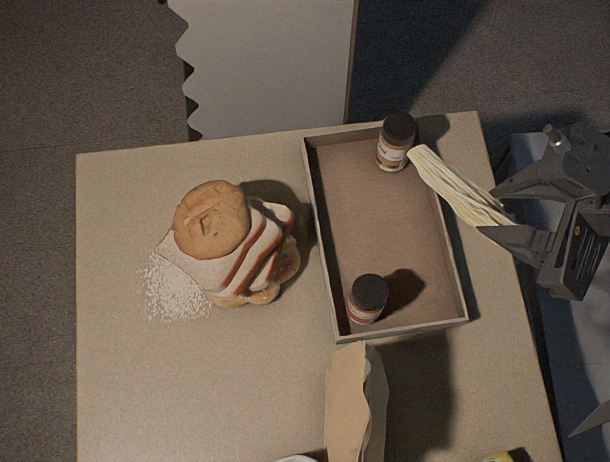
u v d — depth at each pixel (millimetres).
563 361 1059
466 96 1869
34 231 1743
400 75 1894
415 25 1952
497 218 649
